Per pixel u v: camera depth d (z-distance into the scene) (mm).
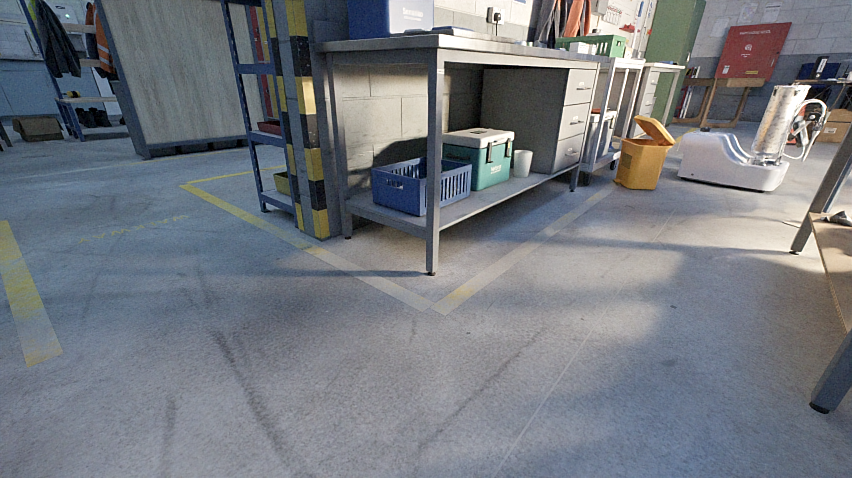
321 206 1789
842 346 897
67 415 915
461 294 1423
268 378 1024
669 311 1339
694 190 2774
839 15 6021
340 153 1696
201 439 855
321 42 1497
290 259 1678
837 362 896
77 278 1509
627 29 4328
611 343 1174
